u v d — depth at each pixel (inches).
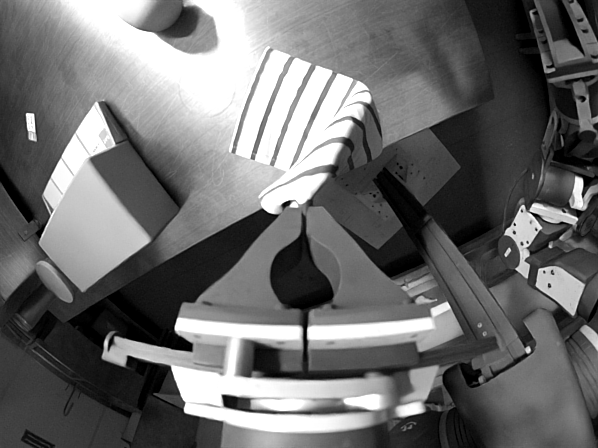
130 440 45.96
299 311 2.82
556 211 7.68
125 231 9.18
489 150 43.61
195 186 11.64
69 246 9.84
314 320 2.72
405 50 8.11
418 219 17.96
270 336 2.57
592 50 2.16
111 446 46.64
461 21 7.01
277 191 5.58
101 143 9.50
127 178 9.28
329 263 4.33
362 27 7.71
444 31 7.41
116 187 8.51
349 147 6.81
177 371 2.76
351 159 10.11
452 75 8.47
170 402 60.50
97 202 8.36
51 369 44.21
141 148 10.41
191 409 2.33
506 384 5.98
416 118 9.73
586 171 5.71
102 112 8.60
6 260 9.46
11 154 9.55
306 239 4.67
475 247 48.65
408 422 9.38
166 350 2.95
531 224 8.84
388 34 7.79
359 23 7.62
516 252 10.41
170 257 14.30
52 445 28.52
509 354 7.28
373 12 7.31
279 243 4.19
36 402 32.97
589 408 2.89
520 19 26.47
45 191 10.85
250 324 2.67
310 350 2.90
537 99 35.46
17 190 11.22
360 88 8.46
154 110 9.43
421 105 9.38
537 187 7.45
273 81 8.87
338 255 3.97
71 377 47.66
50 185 10.64
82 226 9.07
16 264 10.25
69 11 5.75
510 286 53.44
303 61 8.46
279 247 4.12
